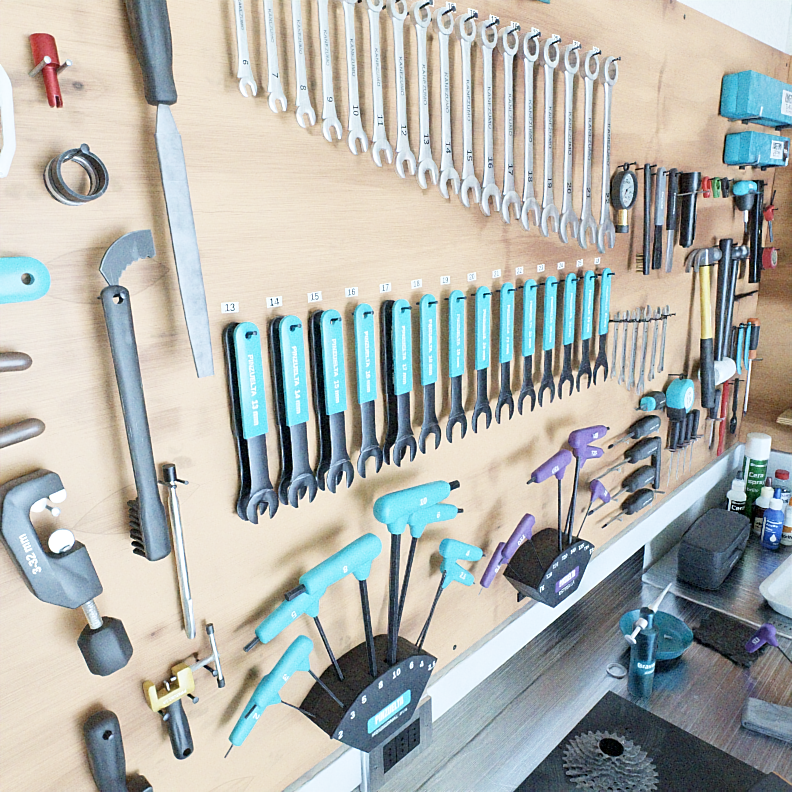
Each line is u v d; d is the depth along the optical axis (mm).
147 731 603
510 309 859
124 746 589
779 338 1655
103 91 475
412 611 862
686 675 1154
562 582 1024
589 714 1067
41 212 461
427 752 941
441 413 828
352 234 669
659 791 926
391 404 746
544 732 1037
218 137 545
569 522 1025
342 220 656
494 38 732
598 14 915
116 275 476
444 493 765
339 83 623
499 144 812
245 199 574
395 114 680
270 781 731
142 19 458
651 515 1387
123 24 477
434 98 717
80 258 485
